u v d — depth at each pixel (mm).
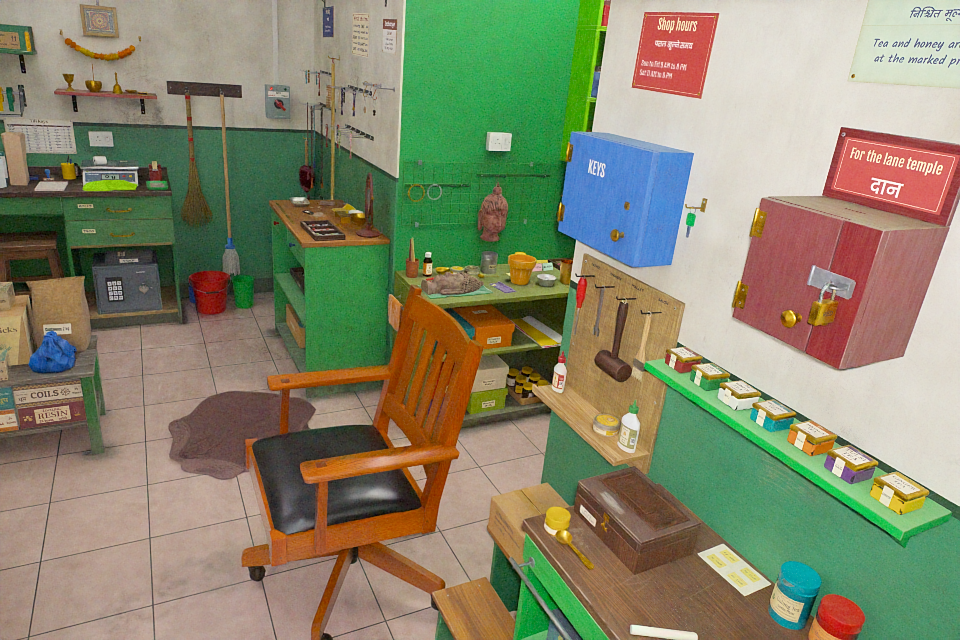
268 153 4466
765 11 1250
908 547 1100
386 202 3325
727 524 1460
